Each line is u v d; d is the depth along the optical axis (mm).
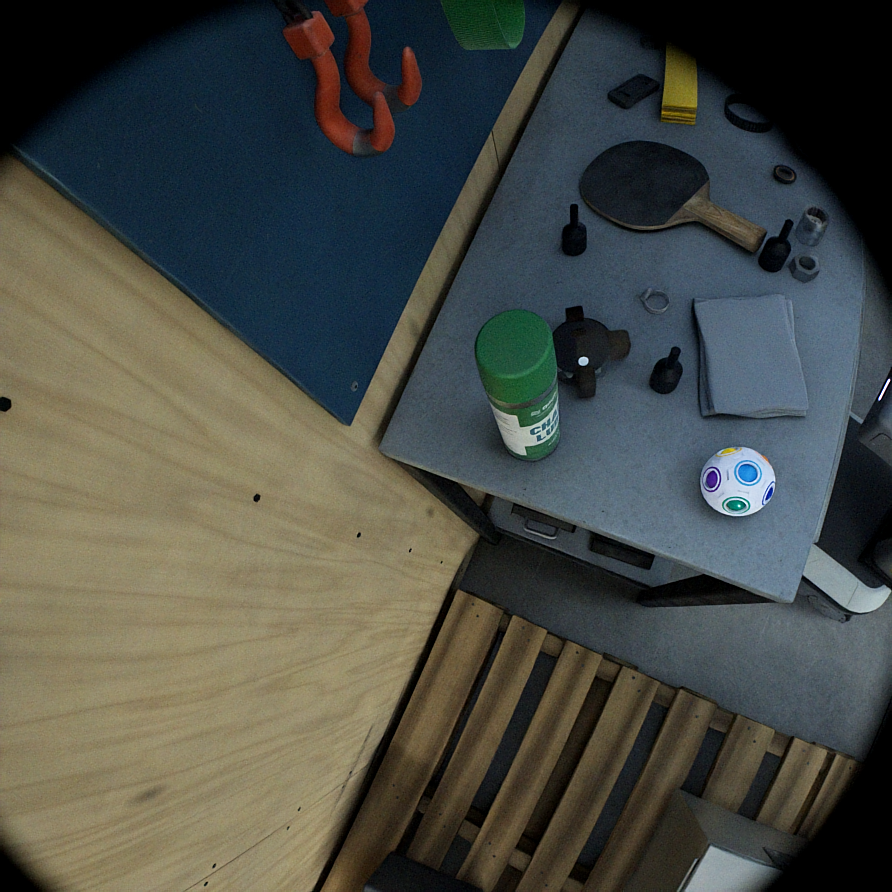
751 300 477
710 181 546
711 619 1193
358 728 1050
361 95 314
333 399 498
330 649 758
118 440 315
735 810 953
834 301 465
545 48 652
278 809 807
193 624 450
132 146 234
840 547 923
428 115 454
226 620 494
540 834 1192
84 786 383
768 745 963
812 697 1062
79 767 373
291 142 327
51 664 322
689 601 757
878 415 513
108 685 377
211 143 274
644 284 548
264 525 495
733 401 465
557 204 612
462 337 615
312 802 958
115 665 378
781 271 494
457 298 631
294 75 302
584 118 631
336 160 373
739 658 1148
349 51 280
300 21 224
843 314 459
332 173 375
